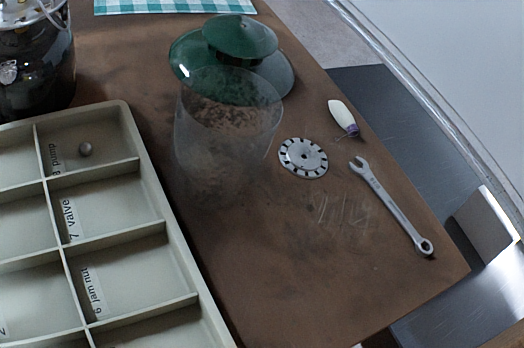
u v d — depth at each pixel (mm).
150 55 656
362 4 874
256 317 440
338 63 2247
